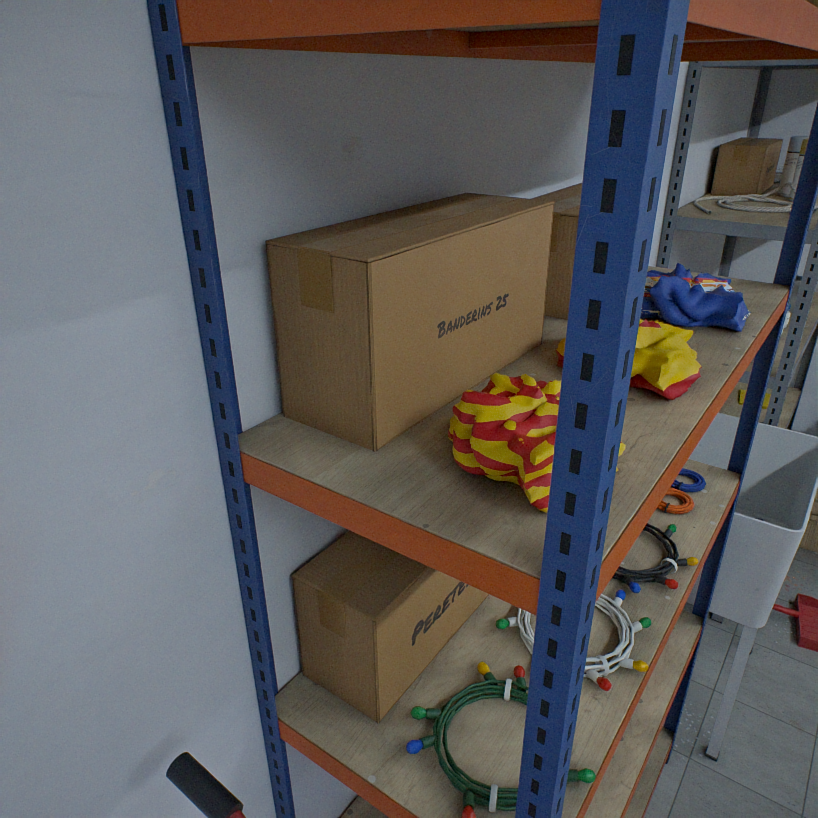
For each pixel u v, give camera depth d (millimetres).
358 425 746
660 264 2099
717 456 2154
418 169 953
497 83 1067
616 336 432
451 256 766
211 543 804
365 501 657
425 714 935
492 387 764
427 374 790
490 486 680
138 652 754
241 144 690
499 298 886
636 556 1268
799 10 654
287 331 759
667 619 1119
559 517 515
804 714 2099
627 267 411
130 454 677
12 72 502
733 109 2433
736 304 1044
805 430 3081
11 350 554
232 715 925
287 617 972
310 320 727
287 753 1067
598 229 413
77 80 542
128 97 580
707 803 1843
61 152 546
